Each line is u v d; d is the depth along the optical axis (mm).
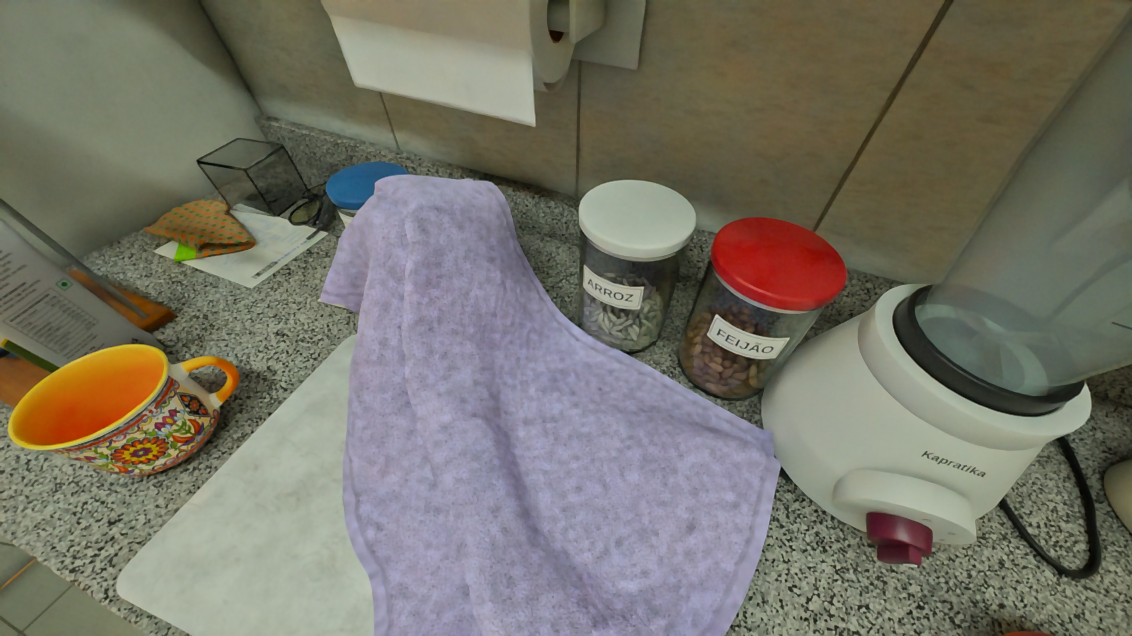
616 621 263
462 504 291
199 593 280
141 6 496
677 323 487
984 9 288
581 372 427
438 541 296
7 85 424
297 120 641
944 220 395
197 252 522
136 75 510
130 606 282
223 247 531
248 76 612
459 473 302
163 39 523
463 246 330
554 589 264
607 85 424
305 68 559
